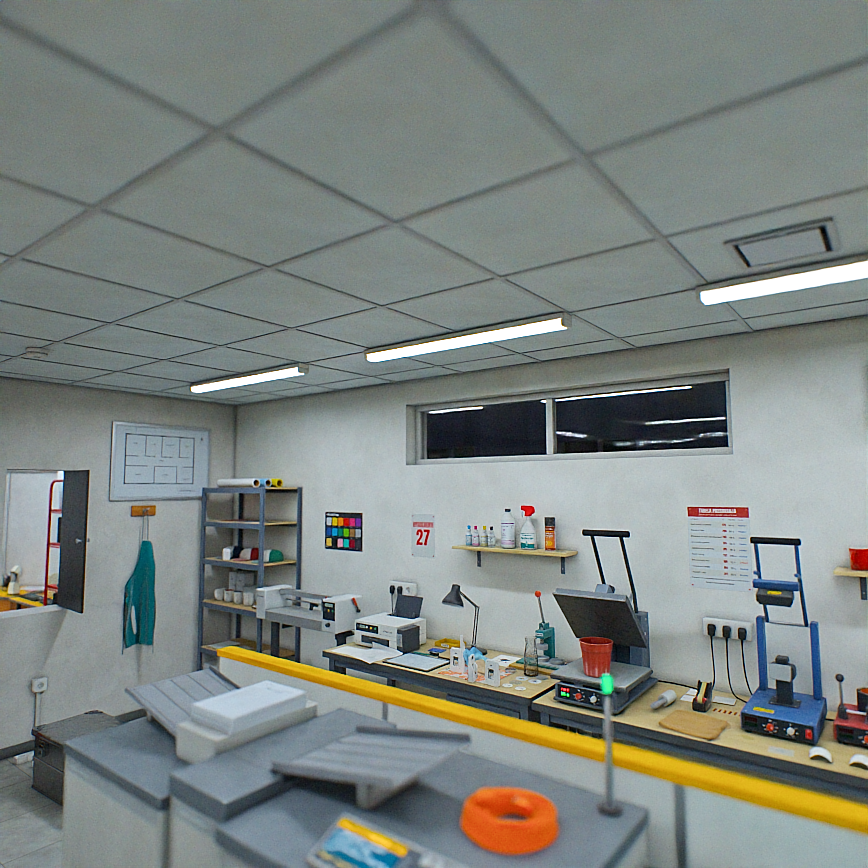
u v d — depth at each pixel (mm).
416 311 2753
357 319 2880
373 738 1840
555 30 1060
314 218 1800
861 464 2810
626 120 1323
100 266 2176
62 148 1419
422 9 1006
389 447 4582
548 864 1320
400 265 2184
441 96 1240
